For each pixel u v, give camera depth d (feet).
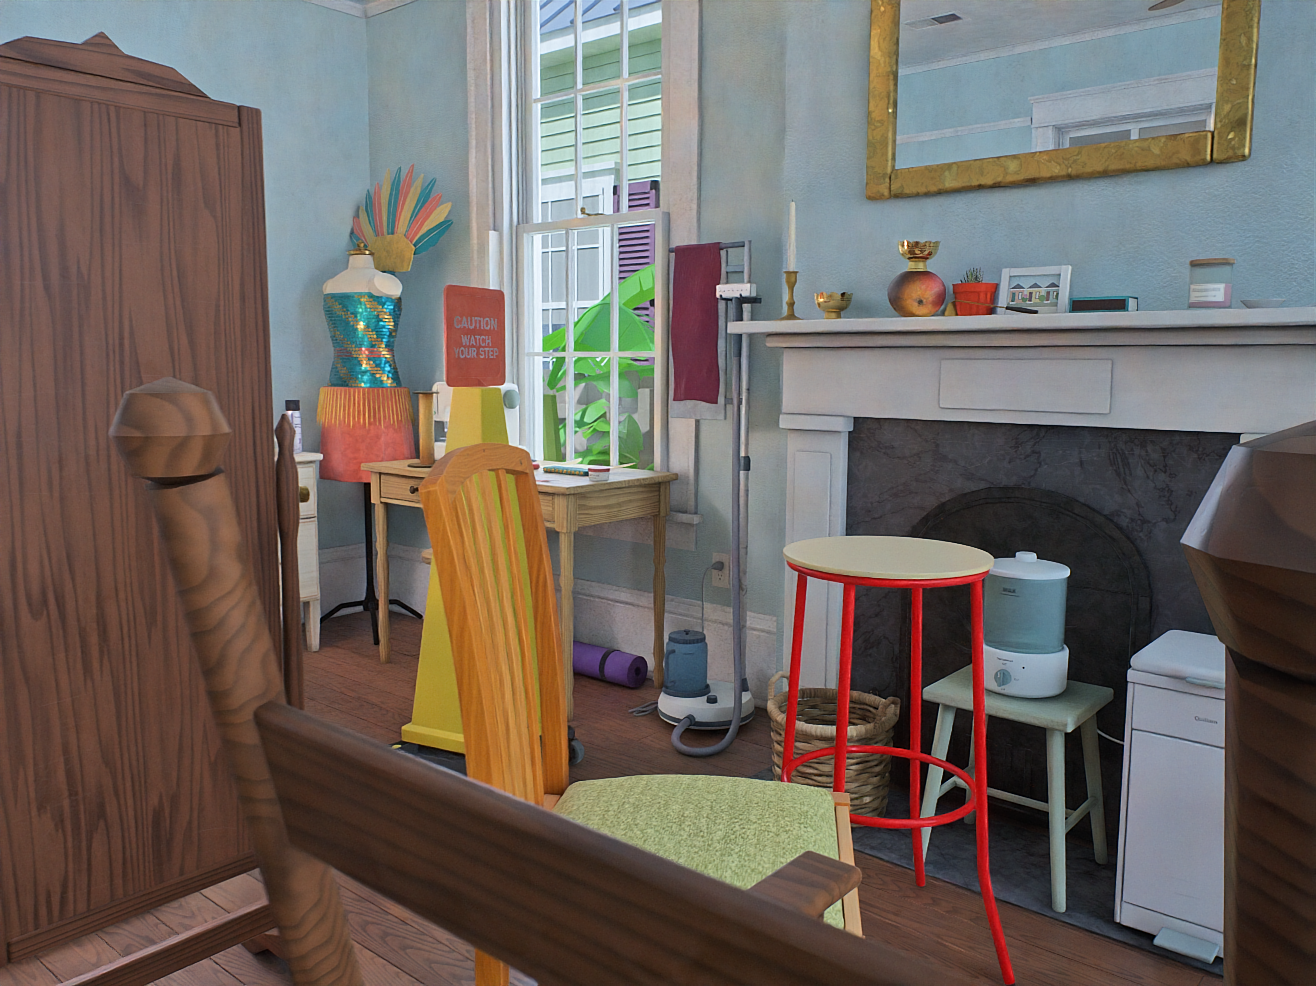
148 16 12.437
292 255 14.095
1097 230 7.643
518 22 13.120
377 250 14.008
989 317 7.553
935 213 8.438
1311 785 0.571
